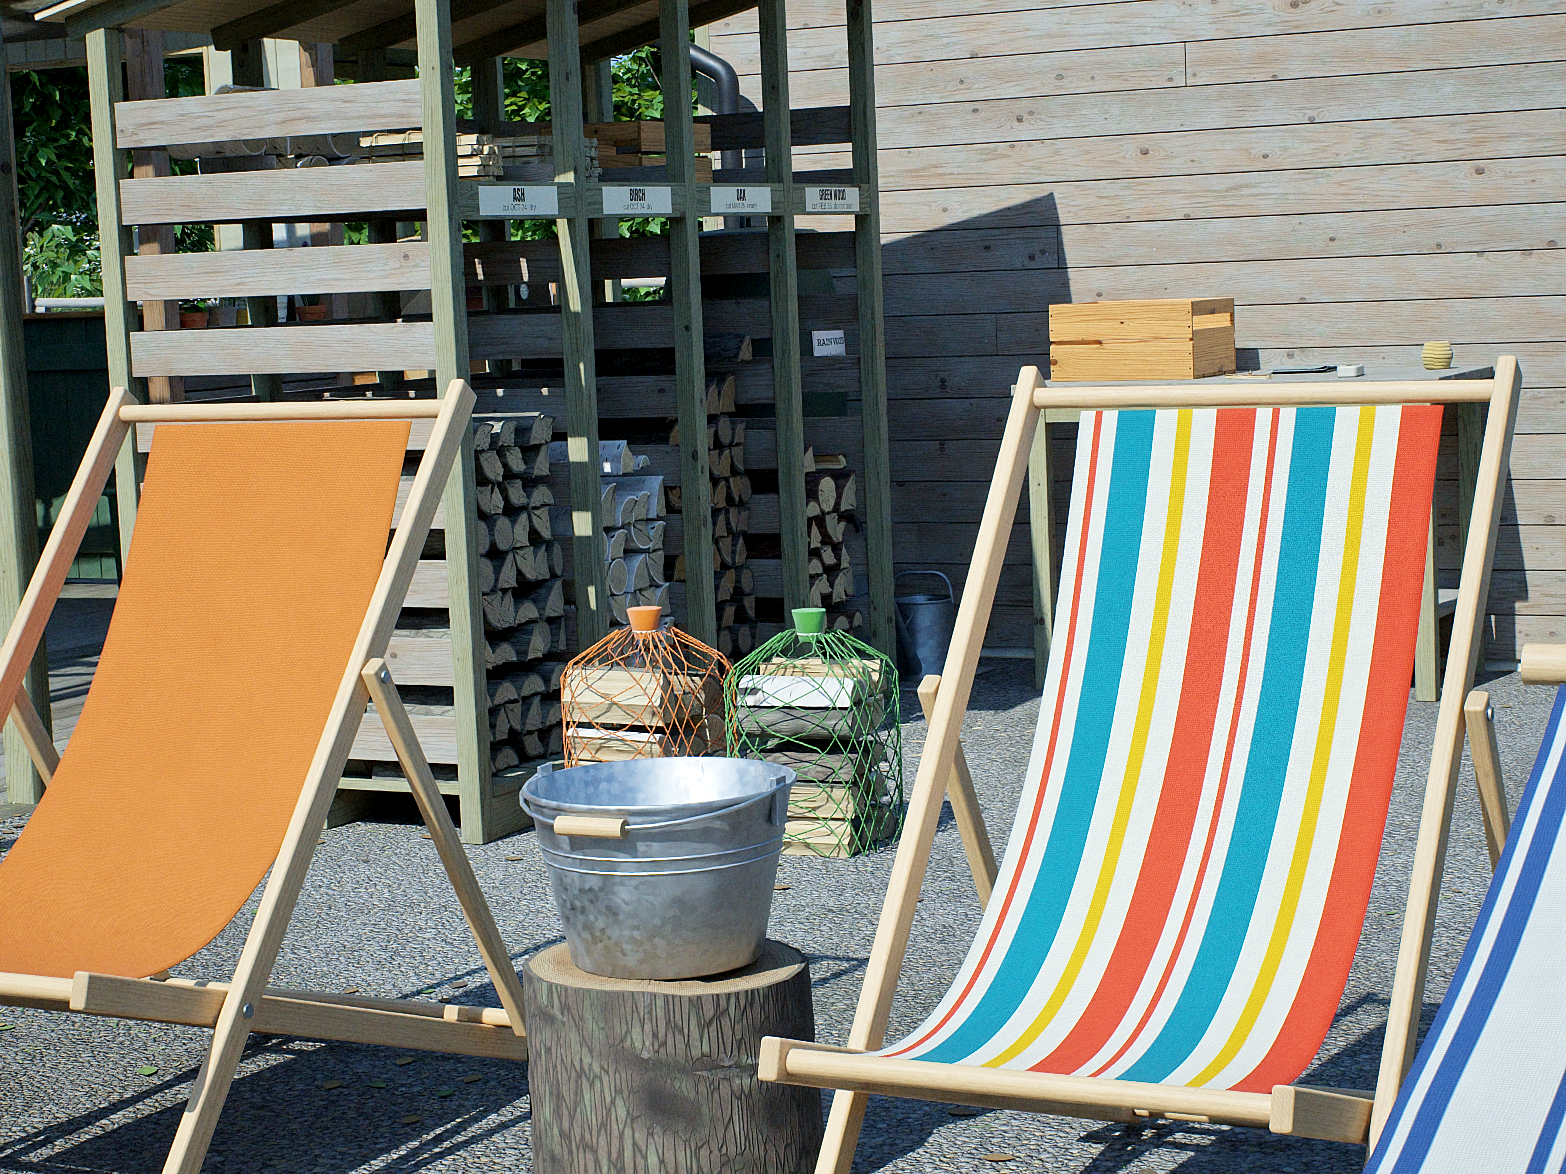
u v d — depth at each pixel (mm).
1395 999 2924
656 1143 3456
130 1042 4478
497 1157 3818
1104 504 3463
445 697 5987
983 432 8224
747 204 6876
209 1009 3498
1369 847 3139
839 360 7585
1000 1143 3787
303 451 4025
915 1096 3194
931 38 8152
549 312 6830
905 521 8366
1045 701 3398
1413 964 2937
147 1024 4583
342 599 3913
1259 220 7786
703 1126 3469
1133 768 3304
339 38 6988
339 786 6110
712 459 6967
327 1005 3712
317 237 10660
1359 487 3329
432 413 3933
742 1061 3481
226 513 4053
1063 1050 2996
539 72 19784
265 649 3932
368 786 6076
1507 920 1931
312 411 4021
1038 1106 3510
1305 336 7766
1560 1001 1829
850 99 7465
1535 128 7427
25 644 4009
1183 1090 2726
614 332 6757
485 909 3939
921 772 3293
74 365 11254
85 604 10684
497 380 6918
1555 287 7451
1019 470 3497
